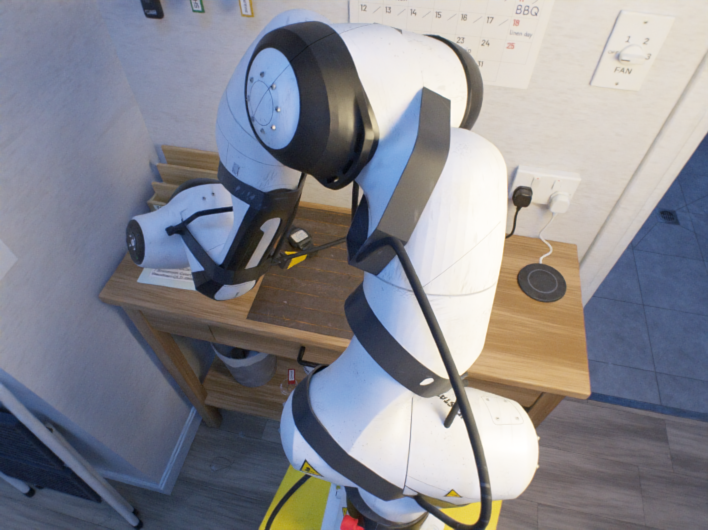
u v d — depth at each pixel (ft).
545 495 4.687
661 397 5.302
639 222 2.989
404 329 1.179
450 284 1.104
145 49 2.854
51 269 2.704
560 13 2.189
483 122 2.735
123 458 3.812
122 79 3.018
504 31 2.295
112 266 3.260
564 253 3.243
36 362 2.707
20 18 2.213
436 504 1.512
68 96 2.601
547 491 4.710
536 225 3.265
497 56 2.399
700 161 7.852
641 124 2.520
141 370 3.863
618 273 6.401
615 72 2.312
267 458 4.940
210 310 2.980
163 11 2.631
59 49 2.478
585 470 4.828
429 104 1.104
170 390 4.430
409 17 2.346
